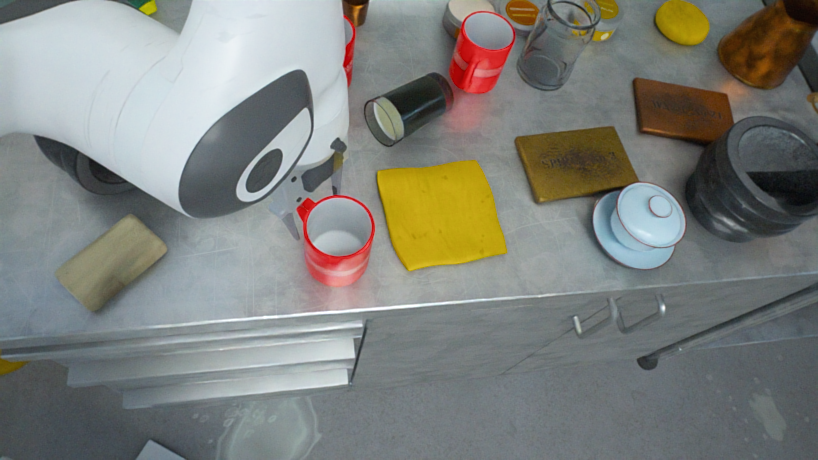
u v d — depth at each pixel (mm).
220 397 1050
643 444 1548
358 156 765
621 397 1599
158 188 305
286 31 305
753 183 702
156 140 290
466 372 1354
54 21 301
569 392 1582
